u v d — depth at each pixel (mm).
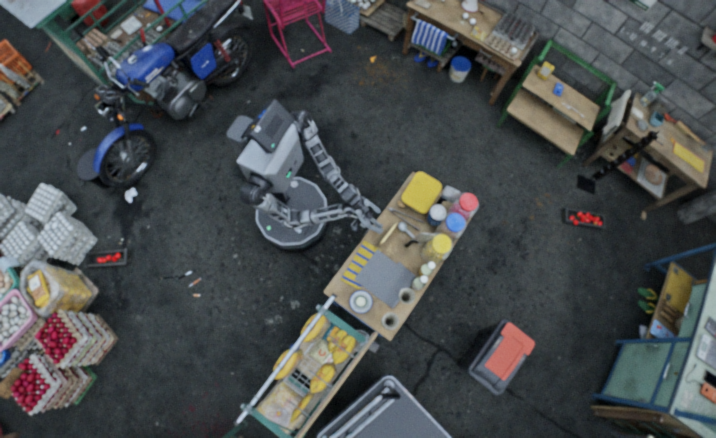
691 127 2406
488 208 2882
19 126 3081
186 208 2823
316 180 2926
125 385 2345
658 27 2047
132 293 2580
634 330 2555
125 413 2276
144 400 2319
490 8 2832
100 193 2849
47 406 1959
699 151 2348
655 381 1886
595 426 2308
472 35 2707
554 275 2707
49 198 2530
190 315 2546
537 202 2912
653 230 2854
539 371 2460
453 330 2562
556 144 2821
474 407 2377
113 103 2303
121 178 2900
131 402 2307
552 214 2879
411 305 1896
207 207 2830
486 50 2736
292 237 2497
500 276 2699
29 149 2990
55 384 1955
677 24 1948
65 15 3298
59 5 1280
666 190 2998
